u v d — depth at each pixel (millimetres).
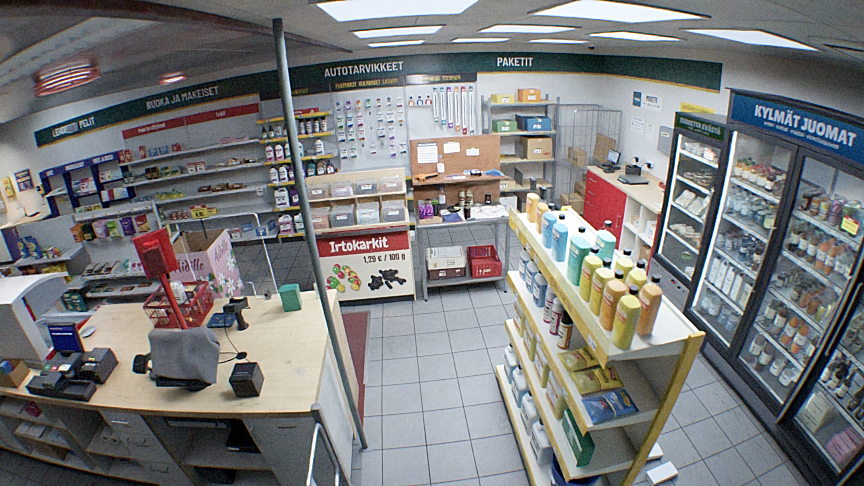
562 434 1788
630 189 4103
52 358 1684
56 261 3489
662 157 4175
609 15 1501
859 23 578
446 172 3842
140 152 4616
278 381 1759
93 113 4400
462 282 3884
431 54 4842
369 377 2994
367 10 1330
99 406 1494
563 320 1742
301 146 4867
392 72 4889
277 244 5318
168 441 1700
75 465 1803
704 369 2738
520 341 2467
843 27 691
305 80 4782
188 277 3549
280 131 4744
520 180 5450
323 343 2022
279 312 2289
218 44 1696
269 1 940
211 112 4738
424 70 4926
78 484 1766
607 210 4579
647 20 1526
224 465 1798
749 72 2626
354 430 2455
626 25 1922
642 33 2273
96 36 735
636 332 1297
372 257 3654
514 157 5400
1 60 515
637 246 4052
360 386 2905
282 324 2178
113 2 495
